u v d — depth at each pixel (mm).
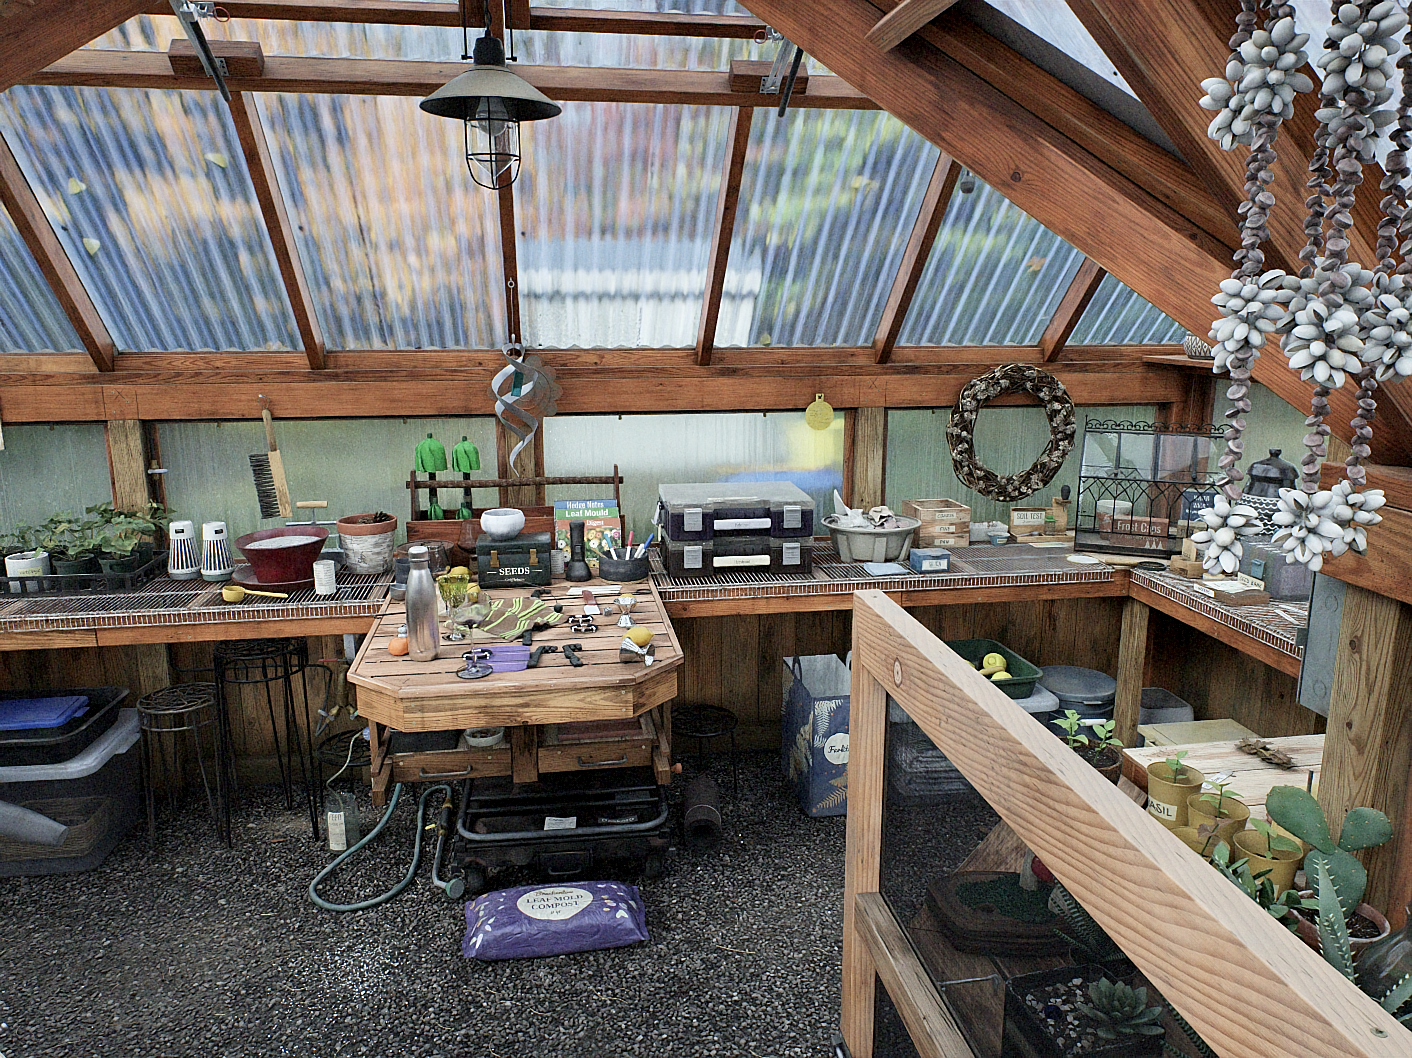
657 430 3465
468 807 2994
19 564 2875
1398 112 696
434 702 2207
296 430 3278
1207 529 3222
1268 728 3438
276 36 2389
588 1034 2302
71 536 3236
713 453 3513
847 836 1456
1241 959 625
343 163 2696
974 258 3231
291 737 3504
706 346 3298
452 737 2448
